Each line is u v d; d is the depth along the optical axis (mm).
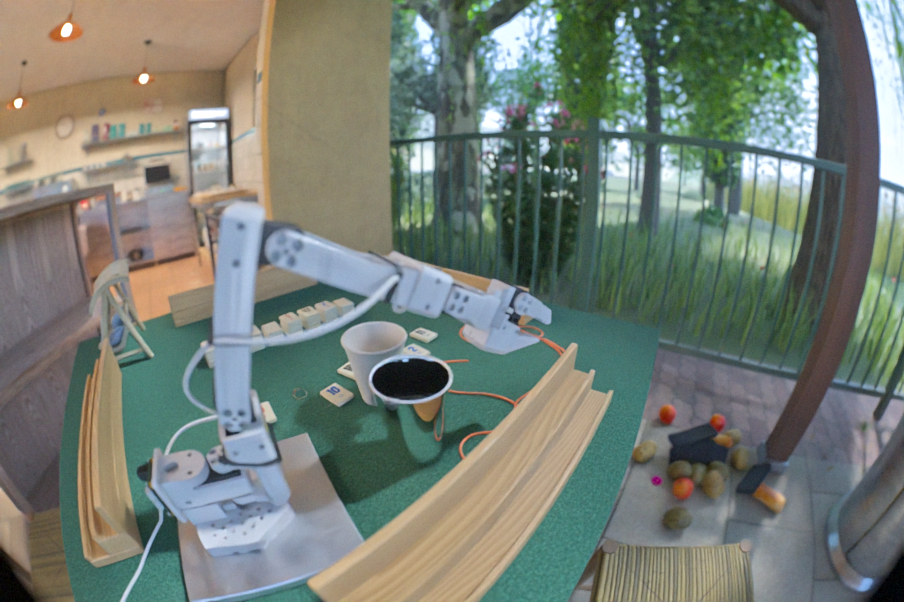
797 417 591
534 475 268
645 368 441
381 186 1994
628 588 284
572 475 273
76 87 1879
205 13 1977
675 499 704
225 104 3766
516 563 187
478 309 269
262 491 198
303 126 1506
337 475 275
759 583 290
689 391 1210
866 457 381
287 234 168
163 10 1597
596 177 1432
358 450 312
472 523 201
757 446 779
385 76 1827
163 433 270
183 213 3297
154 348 445
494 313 282
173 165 3461
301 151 1532
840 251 508
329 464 288
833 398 799
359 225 1920
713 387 1197
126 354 371
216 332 152
